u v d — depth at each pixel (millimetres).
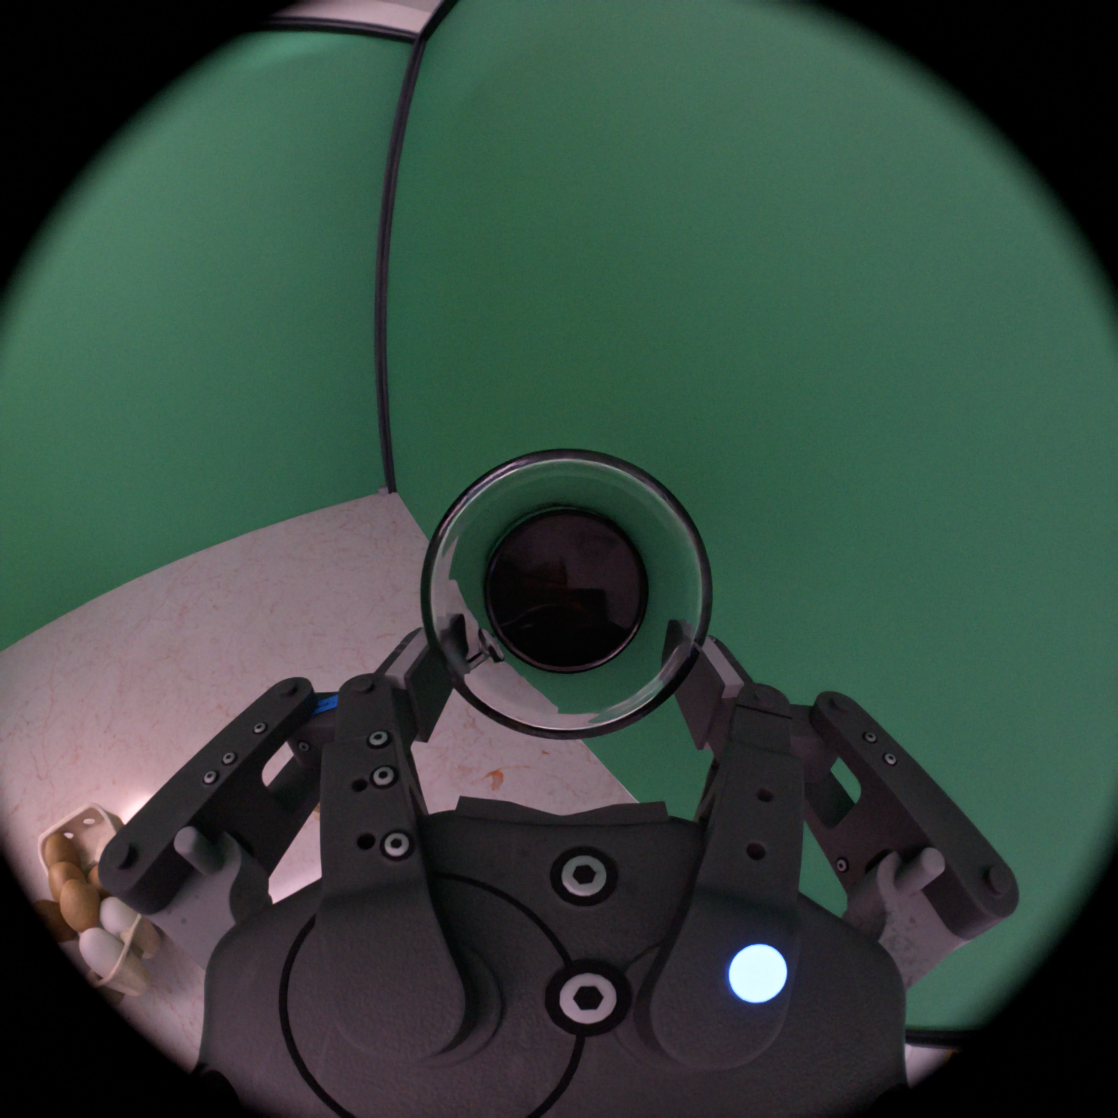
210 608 342
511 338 207
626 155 83
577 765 310
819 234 56
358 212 278
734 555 139
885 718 92
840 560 100
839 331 70
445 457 374
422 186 219
